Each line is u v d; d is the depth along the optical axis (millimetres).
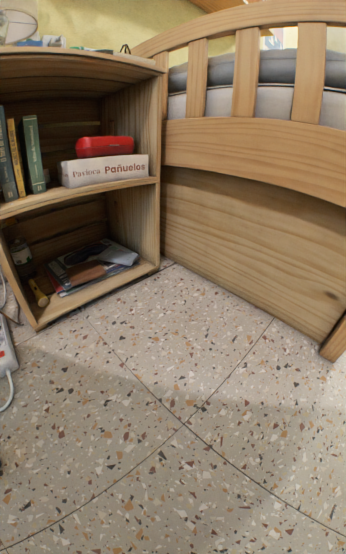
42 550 109
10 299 559
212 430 310
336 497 172
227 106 382
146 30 474
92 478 228
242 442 288
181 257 738
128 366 416
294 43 1084
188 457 270
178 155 514
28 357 403
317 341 466
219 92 381
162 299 600
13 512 145
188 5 460
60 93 396
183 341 479
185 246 700
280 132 312
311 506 173
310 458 244
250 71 279
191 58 337
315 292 430
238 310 571
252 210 471
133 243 733
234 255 569
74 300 532
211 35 270
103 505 194
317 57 183
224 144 409
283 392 364
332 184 290
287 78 282
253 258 527
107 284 597
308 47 180
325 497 179
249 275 559
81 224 738
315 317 451
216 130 404
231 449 279
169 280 679
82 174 395
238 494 214
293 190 377
